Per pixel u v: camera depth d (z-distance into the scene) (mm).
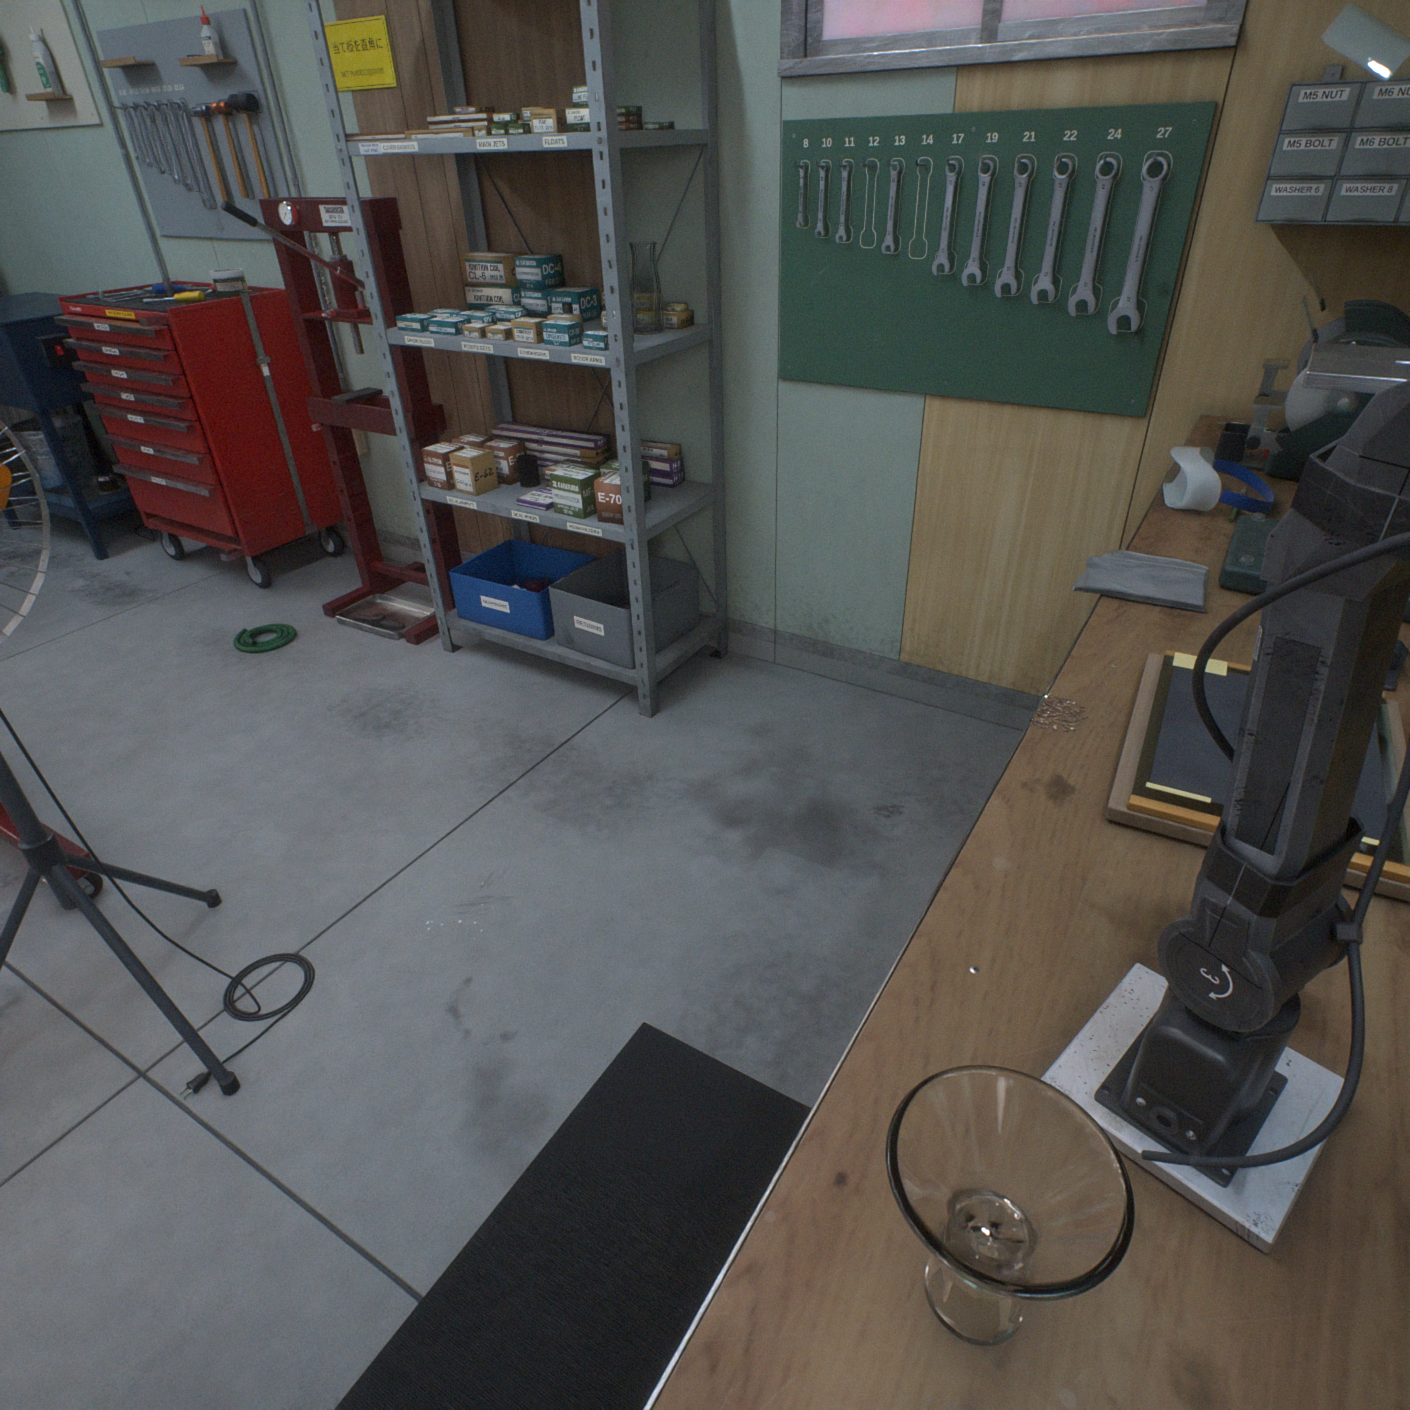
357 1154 1467
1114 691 956
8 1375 1215
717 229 2196
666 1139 1469
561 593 2555
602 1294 1274
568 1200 1389
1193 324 1790
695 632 2718
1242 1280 469
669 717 2543
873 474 2309
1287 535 381
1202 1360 439
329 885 2005
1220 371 1804
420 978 1773
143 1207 1404
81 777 2384
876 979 1737
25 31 3229
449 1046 1637
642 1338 1227
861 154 1955
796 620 2660
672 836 2110
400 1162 1453
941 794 2212
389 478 3350
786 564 2584
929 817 2140
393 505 3413
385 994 1742
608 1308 1259
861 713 2530
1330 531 352
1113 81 1677
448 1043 1643
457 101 2420
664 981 1748
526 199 2470
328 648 2958
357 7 2467
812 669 2713
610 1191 1399
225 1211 1395
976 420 2105
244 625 3121
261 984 1773
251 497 3182
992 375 2027
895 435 2228
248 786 2327
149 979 1529
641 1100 1530
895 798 2204
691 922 1877
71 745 2516
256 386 3092
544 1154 1454
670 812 2185
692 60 2062
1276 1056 492
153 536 3777
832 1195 512
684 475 2586
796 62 1930
